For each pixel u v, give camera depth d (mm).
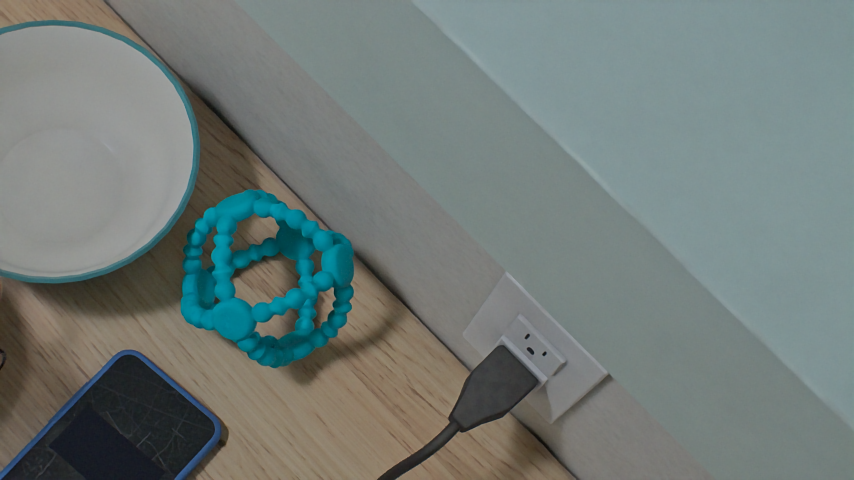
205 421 824
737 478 651
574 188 582
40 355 832
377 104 668
